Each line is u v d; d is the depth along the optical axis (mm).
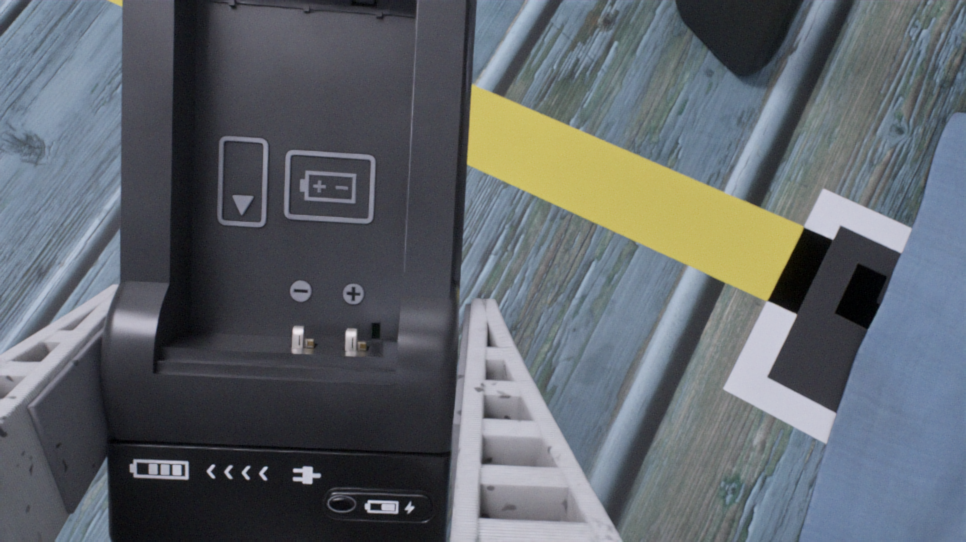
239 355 109
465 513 78
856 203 300
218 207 119
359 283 122
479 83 331
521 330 291
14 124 340
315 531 114
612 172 312
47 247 317
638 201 307
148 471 111
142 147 108
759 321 286
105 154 331
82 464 106
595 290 295
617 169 312
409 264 112
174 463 111
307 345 116
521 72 332
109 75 346
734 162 310
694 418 275
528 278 298
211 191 119
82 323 111
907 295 281
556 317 292
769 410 274
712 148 313
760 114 317
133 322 106
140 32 107
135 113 108
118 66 347
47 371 99
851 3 333
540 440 90
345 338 123
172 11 107
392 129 120
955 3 329
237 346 112
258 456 111
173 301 113
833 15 331
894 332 275
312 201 120
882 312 277
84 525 276
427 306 112
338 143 119
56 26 358
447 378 109
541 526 77
